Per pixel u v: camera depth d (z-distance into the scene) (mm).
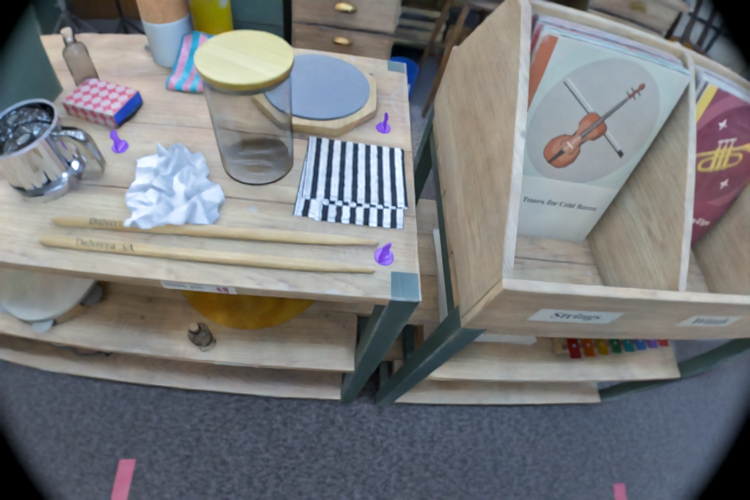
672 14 1400
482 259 457
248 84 348
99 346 673
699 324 502
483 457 1094
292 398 1111
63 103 482
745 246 539
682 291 433
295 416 1084
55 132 376
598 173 519
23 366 1006
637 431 1195
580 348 831
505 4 441
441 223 653
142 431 988
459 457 1086
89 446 935
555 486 1068
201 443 1001
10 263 372
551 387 1146
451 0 1646
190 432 1012
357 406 1127
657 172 482
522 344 847
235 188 473
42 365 940
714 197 558
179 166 469
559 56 402
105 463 921
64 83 539
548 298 414
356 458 1046
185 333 717
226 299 755
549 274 573
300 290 411
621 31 423
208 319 739
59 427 942
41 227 400
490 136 465
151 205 436
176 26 541
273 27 1749
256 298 764
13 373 986
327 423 1087
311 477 1001
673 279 443
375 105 581
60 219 396
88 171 430
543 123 463
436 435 1113
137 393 1041
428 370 716
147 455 957
